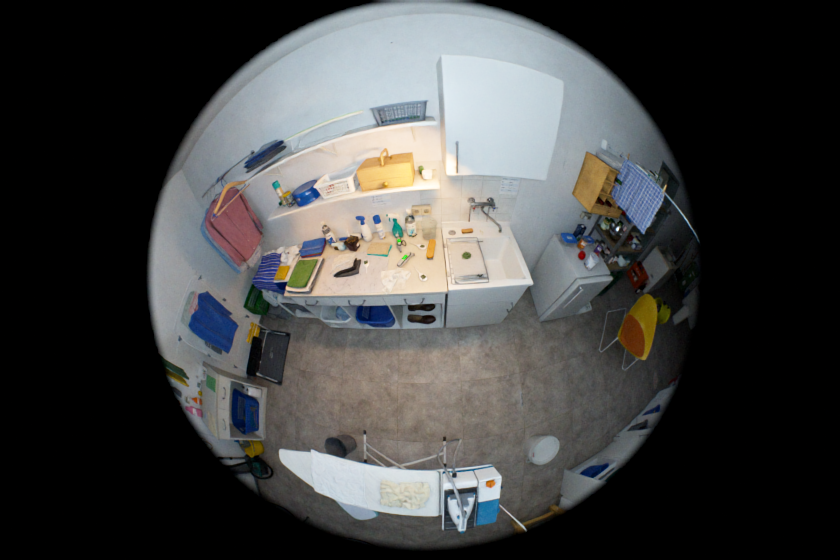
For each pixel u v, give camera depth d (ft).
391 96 2.181
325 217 4.430
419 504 1.266
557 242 4.606
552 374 4.723
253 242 3.749
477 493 1.146
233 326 3.376
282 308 6.235
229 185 2.100
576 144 2.482
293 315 6.508
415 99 2.263
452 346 5.841
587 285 3.774
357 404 4.780
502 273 4.927
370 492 1.426
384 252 4.402
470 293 4.069
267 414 4.037
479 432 4.023
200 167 1.695
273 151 2.206
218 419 1.552
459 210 4.443
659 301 3.944
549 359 5.064
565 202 3.913
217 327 2.781
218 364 3.296
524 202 4.111
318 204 3.171
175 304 1.708
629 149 1.804
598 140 2.138
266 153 2.057
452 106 1.772
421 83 1.985
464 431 4.108
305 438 3.761
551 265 5.057
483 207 4.072
